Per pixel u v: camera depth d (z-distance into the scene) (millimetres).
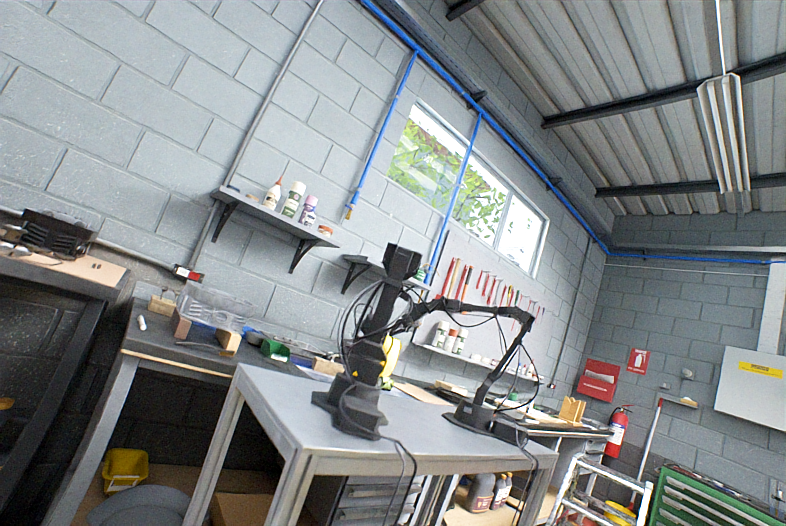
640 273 3770
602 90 2495
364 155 1993
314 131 1803
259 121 1625
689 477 2484
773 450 2547
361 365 903
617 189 3665
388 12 1996
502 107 2500
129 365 852
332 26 1796
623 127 2770
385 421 875
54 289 848
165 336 978
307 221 1605
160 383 1451
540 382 3133
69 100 1185
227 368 976
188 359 909
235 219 1609
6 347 1142
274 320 1760
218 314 1124
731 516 2280
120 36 1255
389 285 913
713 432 2804
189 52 1406
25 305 1161
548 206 3208
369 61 1952
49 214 1023
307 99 1757
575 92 2651
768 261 2894
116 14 1243
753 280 2962
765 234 3012
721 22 1781
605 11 1923
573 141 3219
